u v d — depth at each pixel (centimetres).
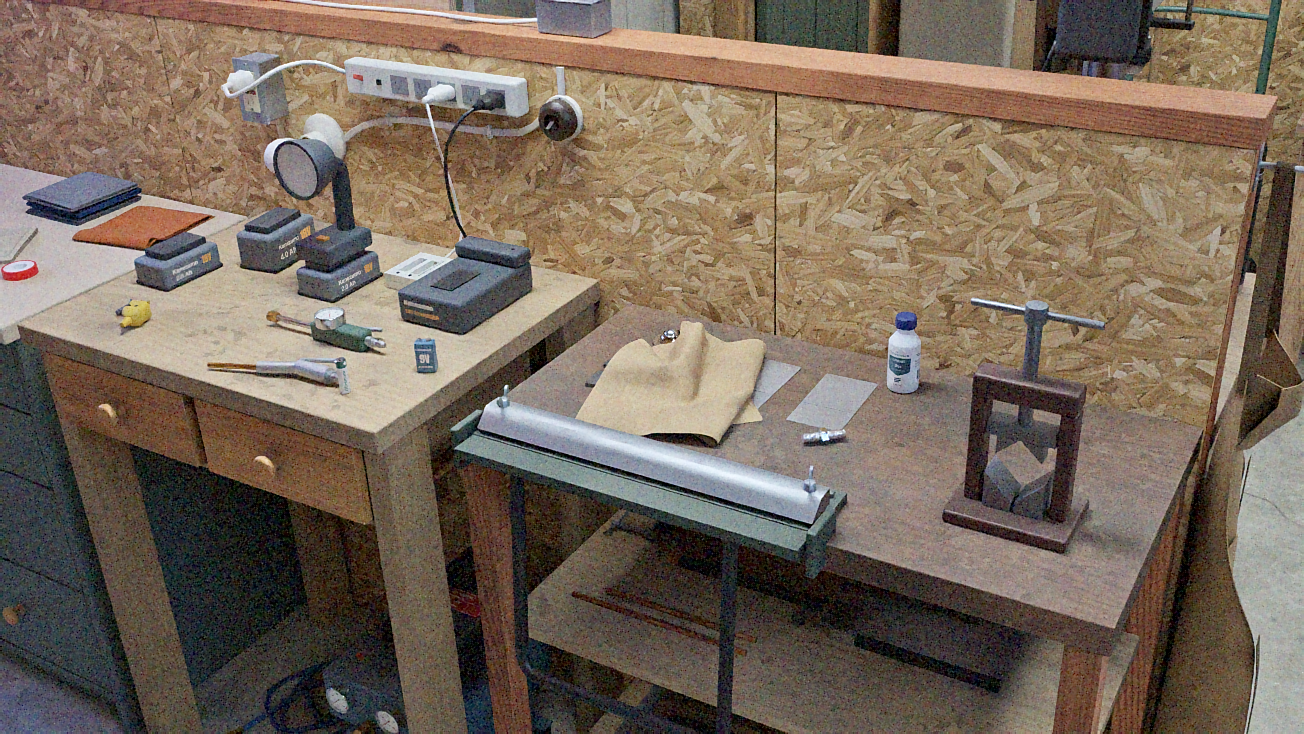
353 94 219.3
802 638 182.6
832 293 187.7
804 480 160.5
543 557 243.7
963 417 172.1
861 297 185.5
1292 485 306.6
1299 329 342.1
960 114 166.9
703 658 179.8
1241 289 213.1
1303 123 317.4
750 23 438.9
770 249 190.0
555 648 253.0
